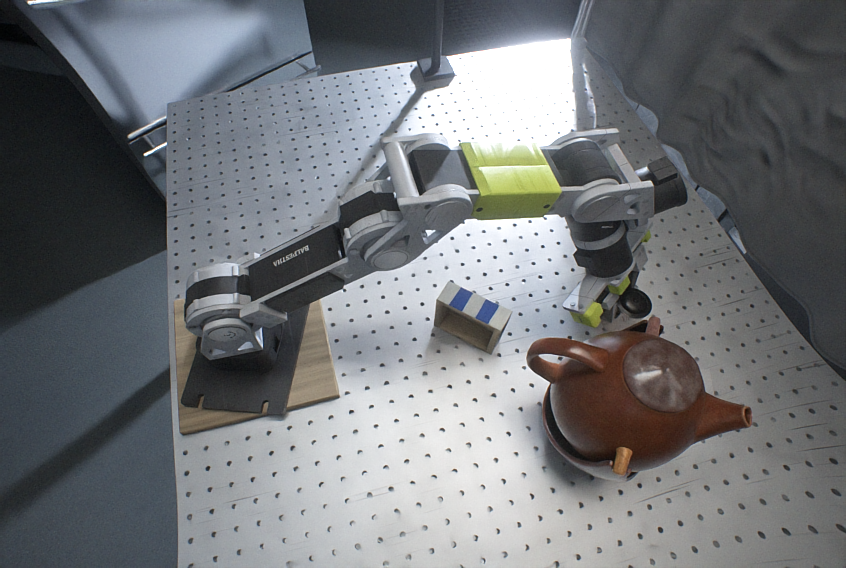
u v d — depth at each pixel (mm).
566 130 868
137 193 1753
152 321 1485
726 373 630
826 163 598
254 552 517
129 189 1763
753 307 685
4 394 1361
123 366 1406
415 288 694
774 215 673
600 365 440
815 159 613
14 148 1866
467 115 886
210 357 544
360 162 822
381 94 913
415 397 611
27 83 2065
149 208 1717
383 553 519
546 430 544
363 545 523
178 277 700
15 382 1378
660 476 563
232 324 486
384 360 636
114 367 1404
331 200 778
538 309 681
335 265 455
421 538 528
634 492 553
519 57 978
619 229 522
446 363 635
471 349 646
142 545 1166
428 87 925
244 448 576
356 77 939
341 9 2387
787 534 540
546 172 430
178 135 853
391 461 571
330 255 463
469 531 532
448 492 554
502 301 684
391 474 563
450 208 391
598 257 538
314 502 546
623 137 860
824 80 595
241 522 533
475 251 729
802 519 545
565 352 448
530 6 2422
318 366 617
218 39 1218
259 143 843
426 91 919
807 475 568
